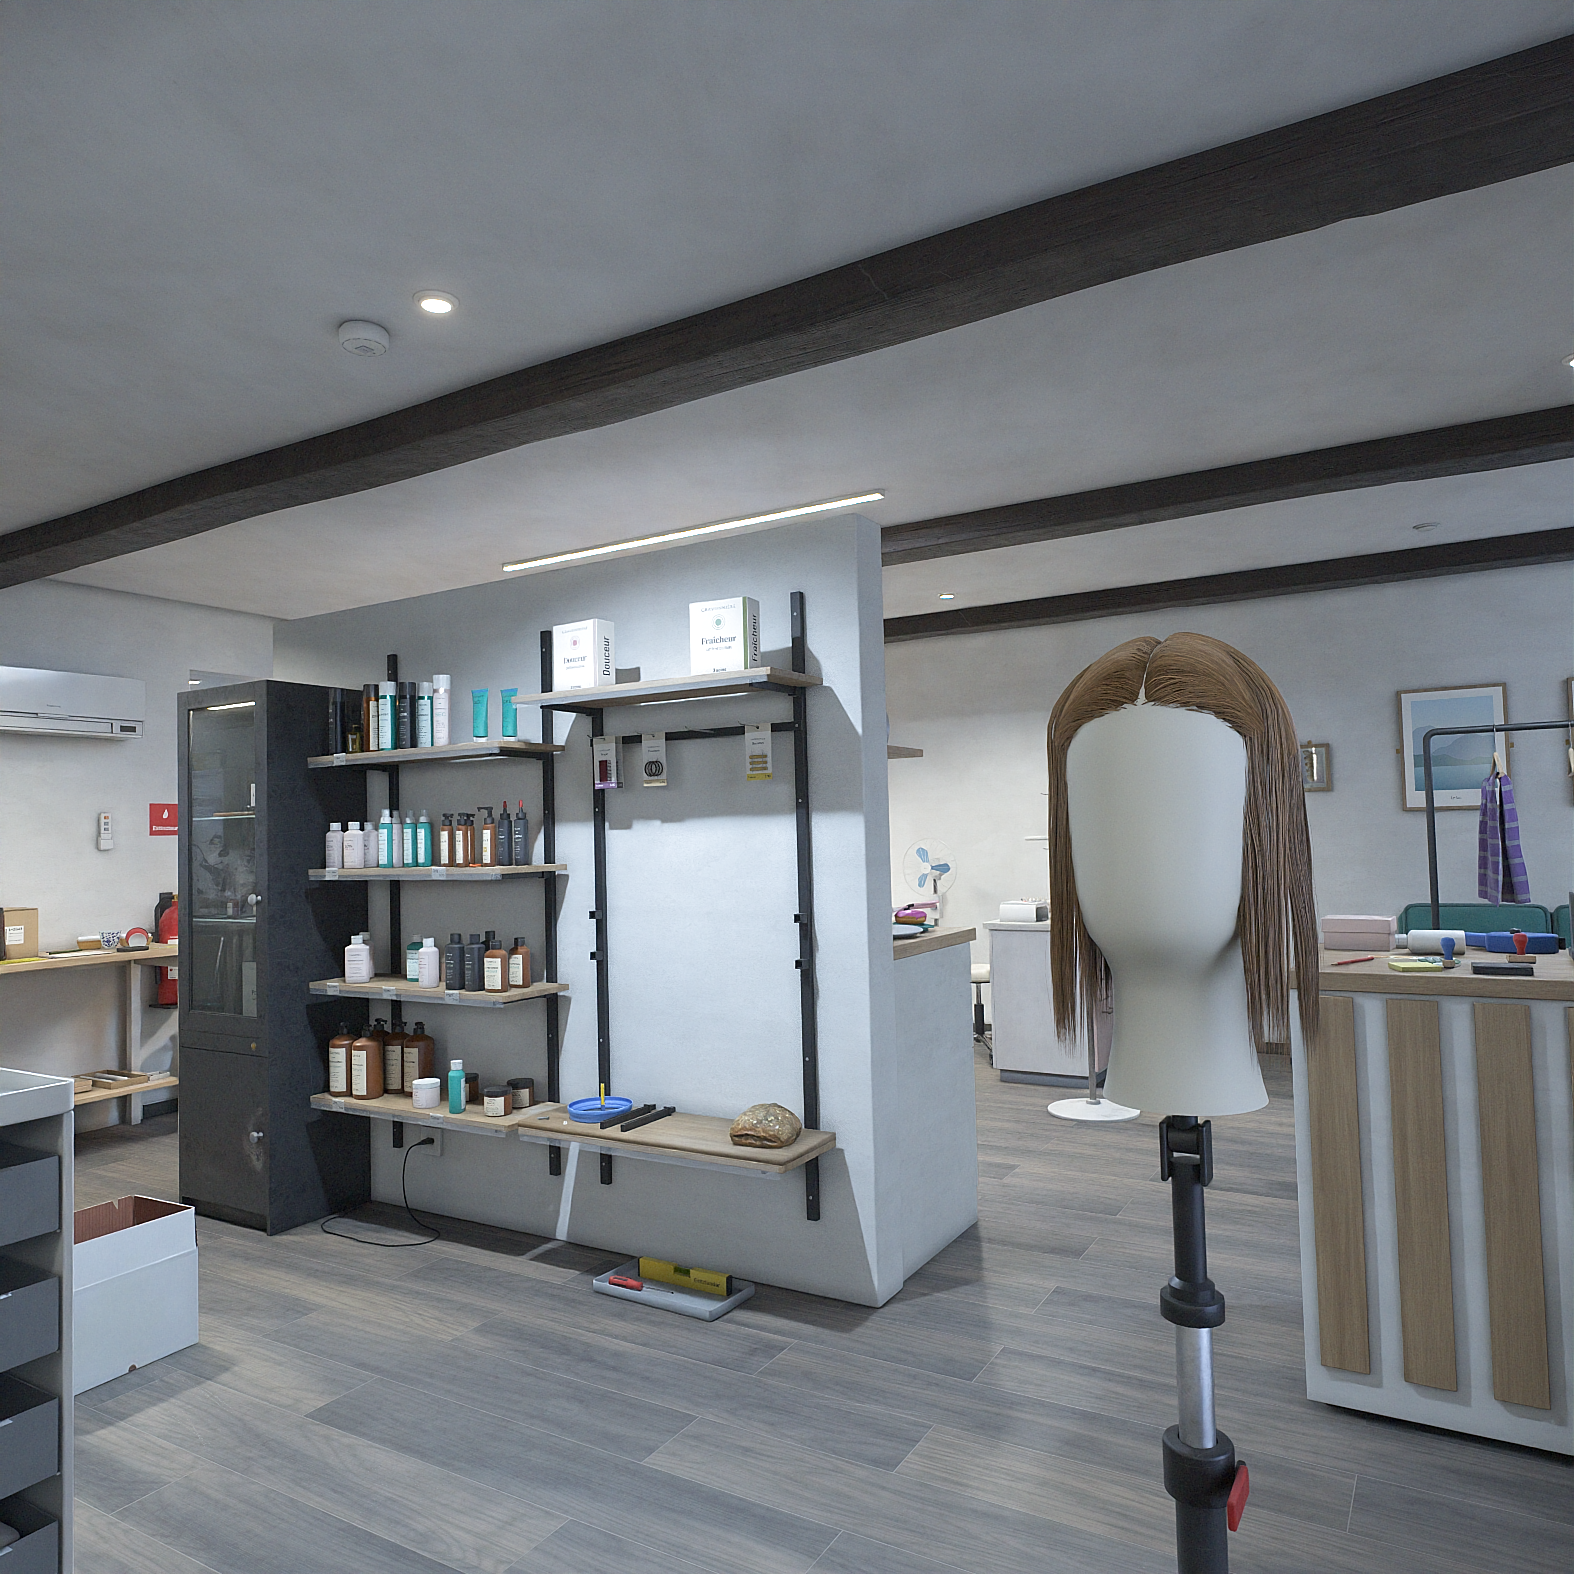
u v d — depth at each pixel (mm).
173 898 5201
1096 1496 2044
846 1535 1950
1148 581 5515
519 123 1876
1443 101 1816
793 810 3037
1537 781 5352
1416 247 2361
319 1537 1983
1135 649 787
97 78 1741
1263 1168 3961
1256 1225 3401
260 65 1721
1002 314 2618
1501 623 5440
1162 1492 2051
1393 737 5665
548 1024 3442
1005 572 5241
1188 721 737
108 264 2291
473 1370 2597
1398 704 5638
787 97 1828
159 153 1932
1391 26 1701
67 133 1872
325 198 2078
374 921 3887
